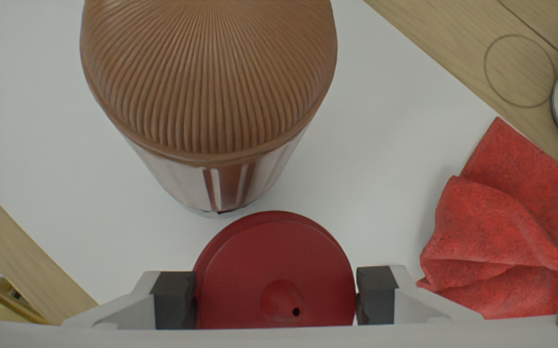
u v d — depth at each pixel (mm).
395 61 374
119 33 106
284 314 116
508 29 403
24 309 743
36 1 335
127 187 312
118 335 94
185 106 109
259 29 108
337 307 147
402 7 390
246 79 109
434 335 96
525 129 379
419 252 335
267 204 325
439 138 362
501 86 386
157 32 104
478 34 396
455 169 357
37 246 292
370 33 377
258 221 163
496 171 358
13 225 293
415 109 365
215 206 227
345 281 149
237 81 108
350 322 146
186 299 132
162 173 162
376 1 387
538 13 414
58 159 309
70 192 304
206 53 105
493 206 324
